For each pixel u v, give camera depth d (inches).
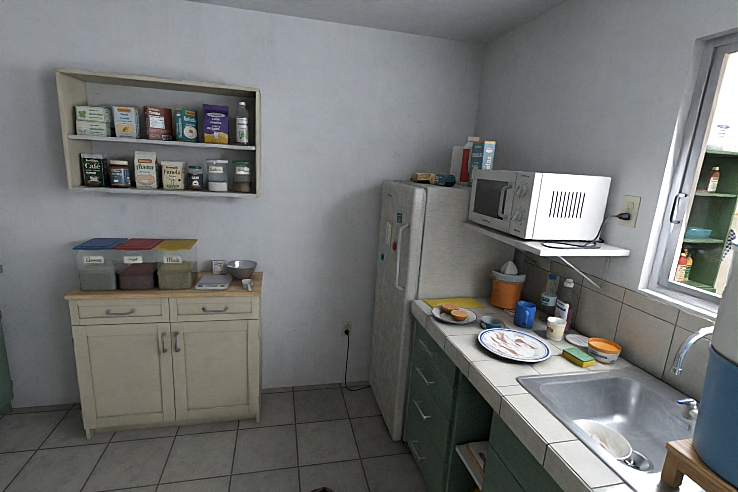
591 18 62.26
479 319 66.77
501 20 78.35
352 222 96.94
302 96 87.37
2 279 82.16
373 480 74.71
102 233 84.51
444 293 76.69
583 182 55.59
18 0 72.11
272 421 89.55
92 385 77.50
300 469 76.26
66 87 70.29
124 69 78.43
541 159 73.79
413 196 70.88
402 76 91.41
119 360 77.72
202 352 81.27
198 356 81.27
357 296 101.97
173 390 81.42
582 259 63.72
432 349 67.80
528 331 63.11
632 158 54.89
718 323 29.84
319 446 82.67
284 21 83.04
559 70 69.25
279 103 86.61
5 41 73.07
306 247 95.72
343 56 87.39
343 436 86.11
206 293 77.90
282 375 102.31
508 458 45.51
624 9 56.34
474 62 94.59
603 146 59.79
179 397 82.08
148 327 77.22
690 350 46.66
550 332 60.13
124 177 76.01
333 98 89.00
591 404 49.81
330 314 101.39
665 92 50.29
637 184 54.10
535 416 41.21
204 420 87.29
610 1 58.72
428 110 94.74
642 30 53.53
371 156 94.16
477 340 58.57
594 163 61.46
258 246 92.95
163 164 77.50
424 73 92.43
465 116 97.26
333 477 74.83
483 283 78.24
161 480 71.76
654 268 53.20
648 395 48.05
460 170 89.34
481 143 76.24
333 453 80.95
